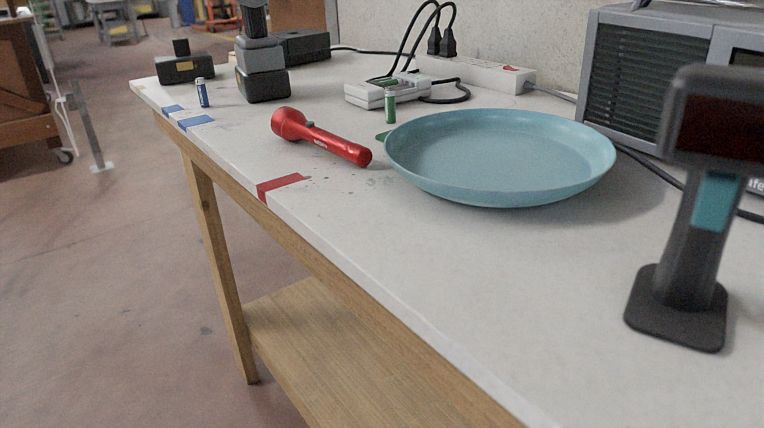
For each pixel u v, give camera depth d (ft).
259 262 6.590
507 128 2.004
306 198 1.600
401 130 1.881
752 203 1.439
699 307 0.993
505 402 0.902
